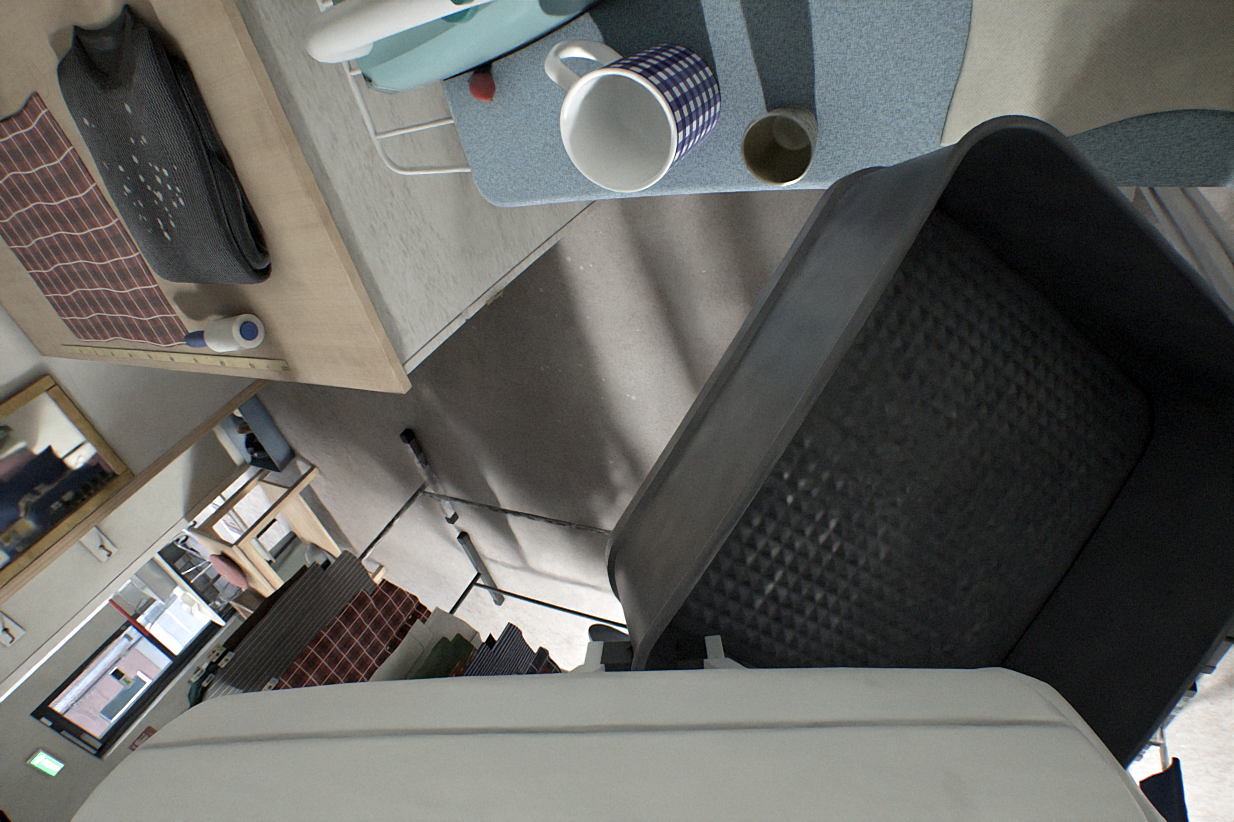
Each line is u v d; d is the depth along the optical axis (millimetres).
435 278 898
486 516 2801
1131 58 316
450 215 908
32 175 933
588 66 462
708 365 1739
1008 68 348
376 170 776
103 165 747
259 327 899
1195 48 299
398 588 2054
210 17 571
